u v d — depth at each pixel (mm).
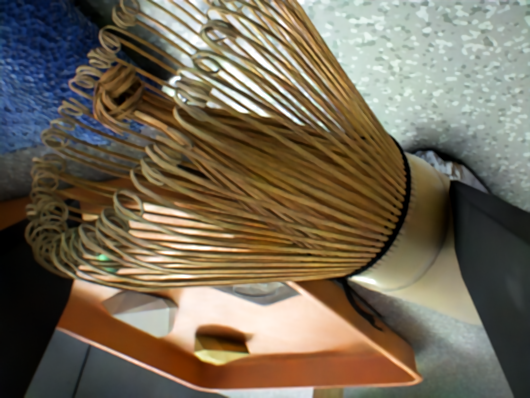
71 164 334
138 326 468
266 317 495
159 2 234
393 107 274
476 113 273
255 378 585
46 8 218
